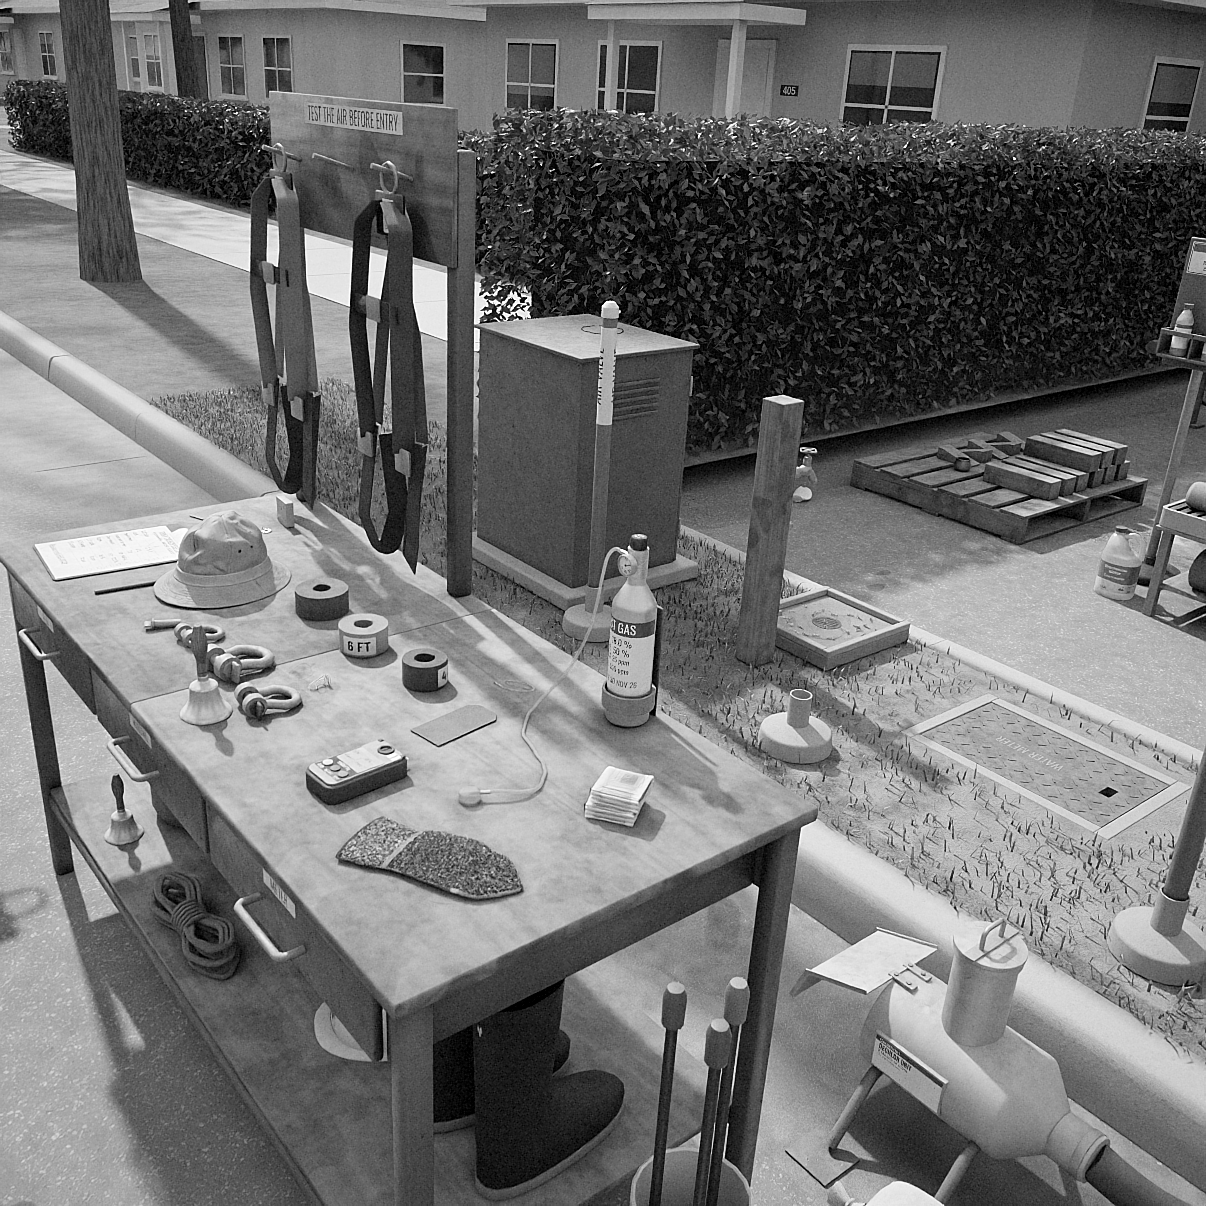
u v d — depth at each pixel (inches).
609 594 166.70
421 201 87.02
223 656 81.24
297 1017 86.21
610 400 145.97
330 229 98.68
